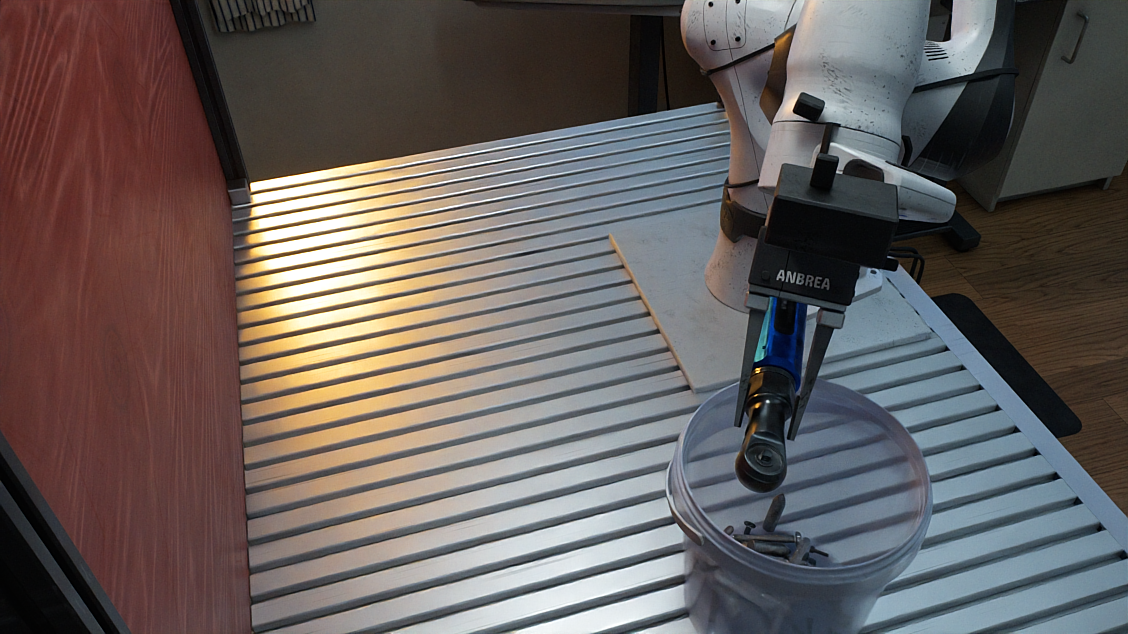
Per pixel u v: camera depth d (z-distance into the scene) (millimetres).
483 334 1152
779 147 634
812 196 508
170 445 709
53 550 373
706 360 1094
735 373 1078
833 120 610
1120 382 2243
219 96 1287
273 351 1139
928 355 1124
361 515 963
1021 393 2217
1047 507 949
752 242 1102
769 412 659
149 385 684
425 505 963
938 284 2525
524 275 1235
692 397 1066
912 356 1115
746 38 953
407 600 882
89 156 653
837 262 636
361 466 1014
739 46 961
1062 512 938
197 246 1011
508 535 944
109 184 692
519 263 1254
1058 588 876
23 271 480
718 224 1290
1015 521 946
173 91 1070
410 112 2588
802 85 630
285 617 872
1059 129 2586
